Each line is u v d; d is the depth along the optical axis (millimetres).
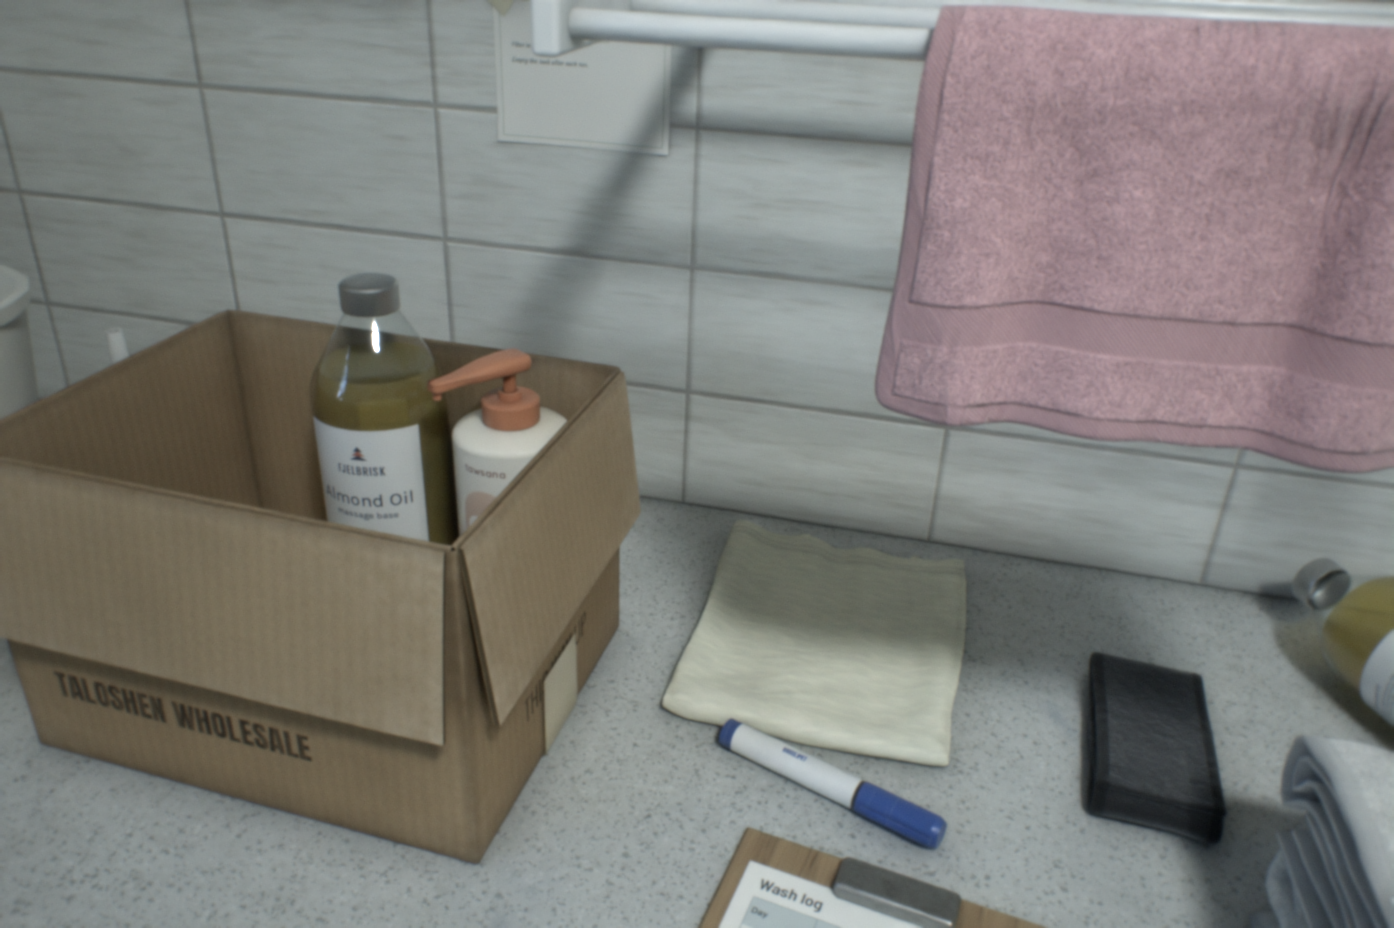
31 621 548
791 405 831
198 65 835
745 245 785
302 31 801
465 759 523
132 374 644
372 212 852
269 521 488
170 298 940
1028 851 577
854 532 864
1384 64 340
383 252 865
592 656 690
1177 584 811
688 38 399
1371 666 655
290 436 750
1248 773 634
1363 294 362
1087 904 547
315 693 509
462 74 784
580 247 819
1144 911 545
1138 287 383
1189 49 354
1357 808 456
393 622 484
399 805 552
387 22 781
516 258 837
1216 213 369
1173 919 541
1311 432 388
